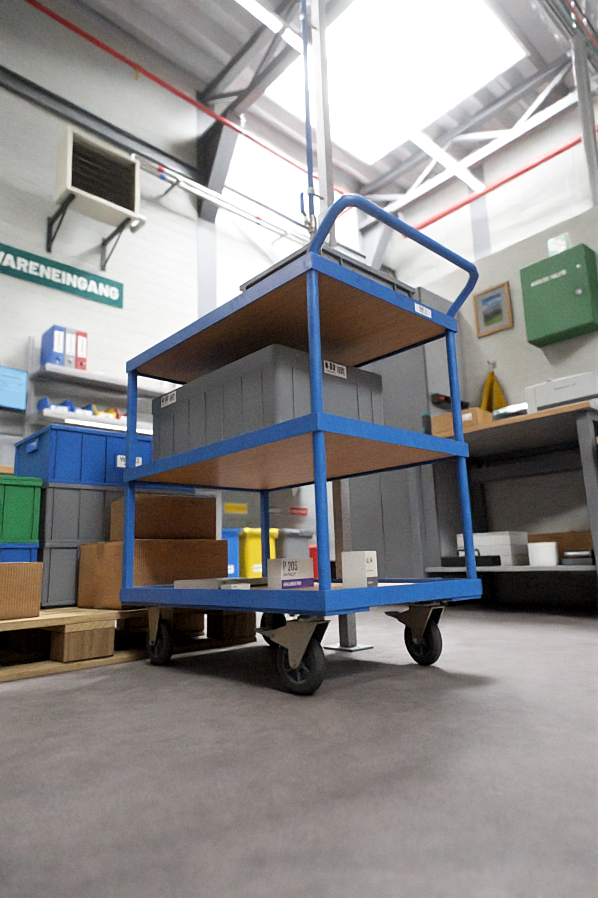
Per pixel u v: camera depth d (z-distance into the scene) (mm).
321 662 1159
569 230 3391
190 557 1937
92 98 5044
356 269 1473
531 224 6386
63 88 4872
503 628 2187
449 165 6103
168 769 782
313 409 1164
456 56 6115
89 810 663
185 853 555
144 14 5214
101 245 4857
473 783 700
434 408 3497
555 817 609
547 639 1875
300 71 6212
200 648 1869
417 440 1368
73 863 548
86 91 5016
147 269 5123
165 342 1649
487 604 3319
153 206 5283
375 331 1582
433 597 1307
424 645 1474
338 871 514
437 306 3717
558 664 1443
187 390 1667
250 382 1451
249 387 1452
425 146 5814
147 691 1276
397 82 6398
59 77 4865
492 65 5879
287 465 1608
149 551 1834
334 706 1082
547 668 1395
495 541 2997
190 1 5144
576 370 3269
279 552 5223
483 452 3413
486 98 6216
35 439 2169
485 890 481
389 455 1507
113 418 4362
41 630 1863
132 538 1716
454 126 6489
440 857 533
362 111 6774
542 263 3328
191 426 1637
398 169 7043
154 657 1613
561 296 3224
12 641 1893
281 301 1382
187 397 1663
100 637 1658
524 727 922
